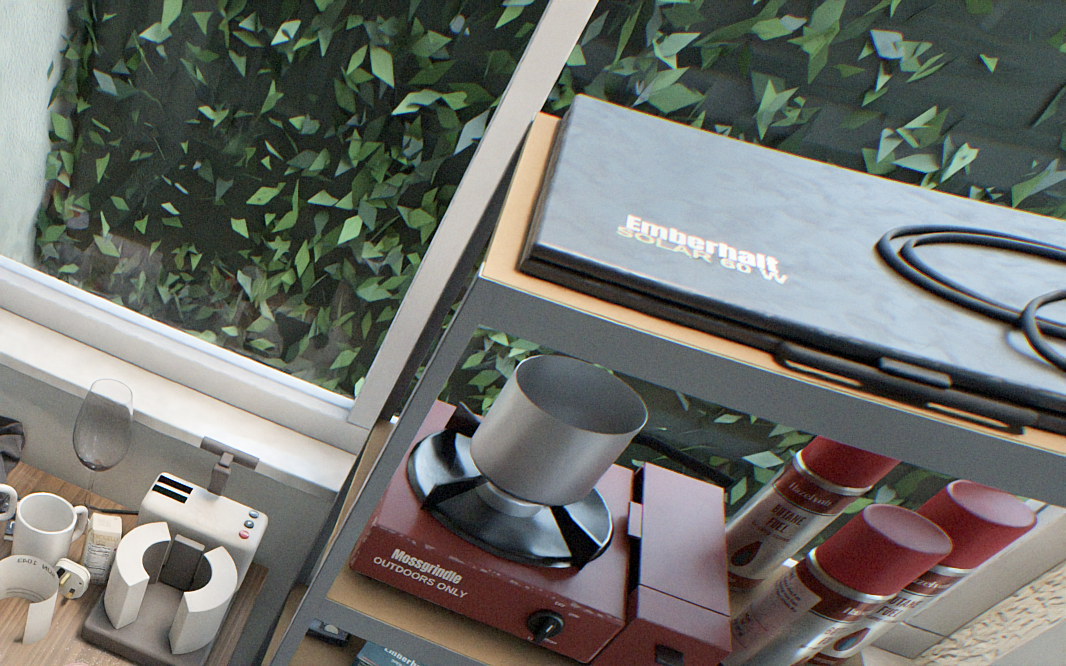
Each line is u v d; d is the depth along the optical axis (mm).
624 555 977
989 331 719
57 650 1239
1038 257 818
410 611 975
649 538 982
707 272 716
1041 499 692
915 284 754
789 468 1018
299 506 1359
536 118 929
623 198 778
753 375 693
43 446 1461
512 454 919
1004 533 892
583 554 938
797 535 1033
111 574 1224
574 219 738
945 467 696
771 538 1043
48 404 1403
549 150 884
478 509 980
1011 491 694
